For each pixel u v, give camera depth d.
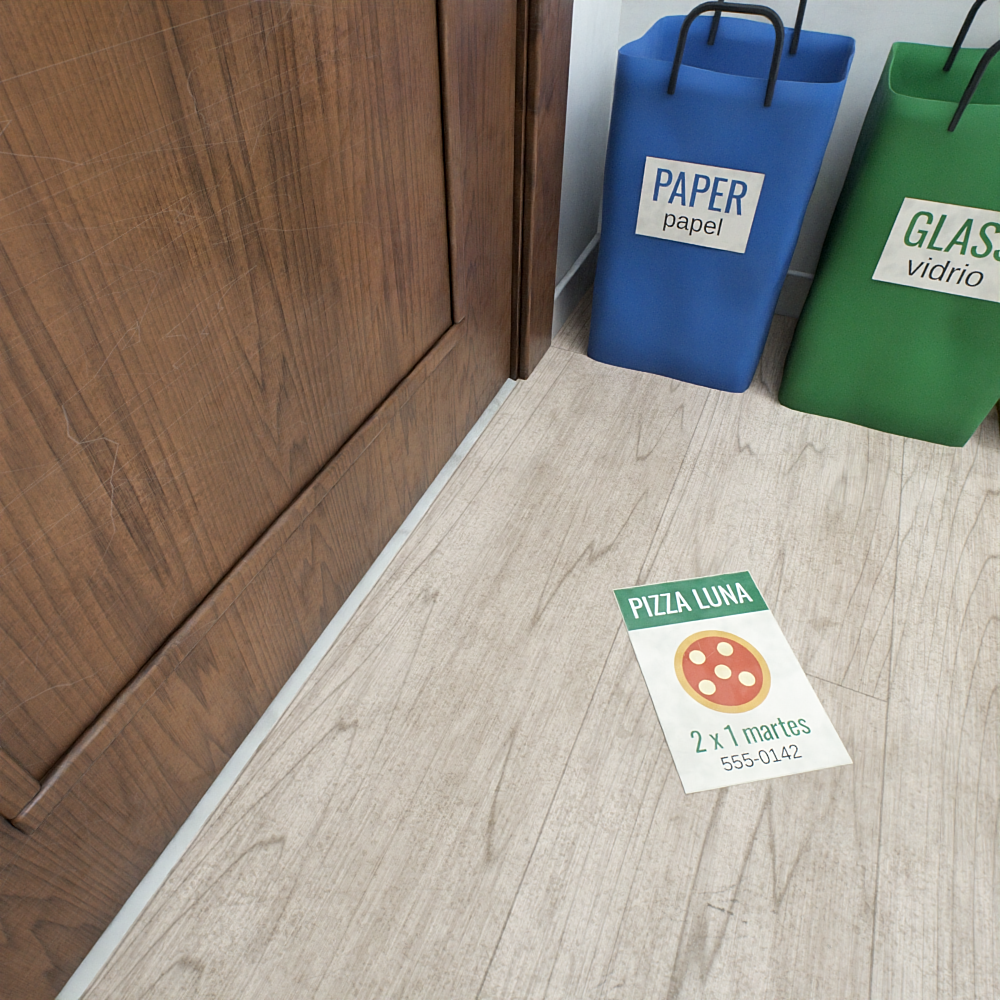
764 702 0.636
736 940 0.507
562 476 0.844
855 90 0.884
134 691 0.446
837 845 0.552
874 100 0.790
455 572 0.742
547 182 0.821
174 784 0.528
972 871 0.540
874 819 0.566
